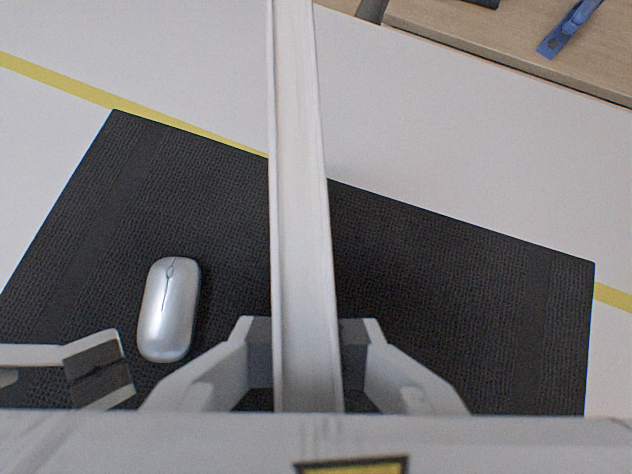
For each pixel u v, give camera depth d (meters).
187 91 0.342
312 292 0.078
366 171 0.324
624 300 0.296
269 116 0.088
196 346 0.270
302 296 0.078
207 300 0.281
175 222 0.299
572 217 0.318
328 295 0.075
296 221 0.083
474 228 0.308
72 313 0.274
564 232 0.313
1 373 0.094
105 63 0.348
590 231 0.314
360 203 0.311
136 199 0.304
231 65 0.354
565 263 0.302
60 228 0.294
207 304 0.280
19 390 0.256
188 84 0.345
